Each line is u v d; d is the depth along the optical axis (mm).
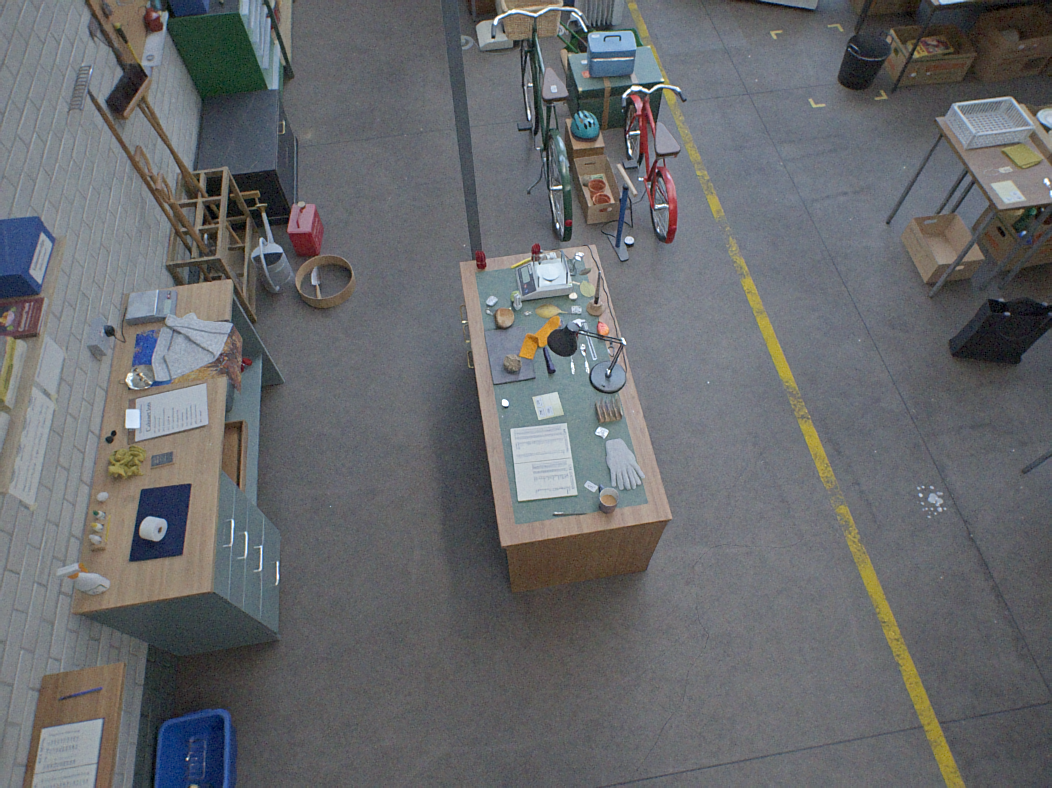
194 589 2607
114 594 2601
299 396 4076
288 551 3604
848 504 3696
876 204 4798
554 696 3237
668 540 3609
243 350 3801
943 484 3747
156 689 3105
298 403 4052
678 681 3264
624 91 4961
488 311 3411
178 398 3023
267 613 3201
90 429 2883
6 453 2054
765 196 4850
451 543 3615
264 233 4732
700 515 3675
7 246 2322
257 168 4386
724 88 5447
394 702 3233
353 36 5851
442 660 3324
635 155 5075
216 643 3256
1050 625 3371
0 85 2618
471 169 3211
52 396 2651
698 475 3791
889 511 3674
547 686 3260
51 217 2823
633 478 2946
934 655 3308
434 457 3866
